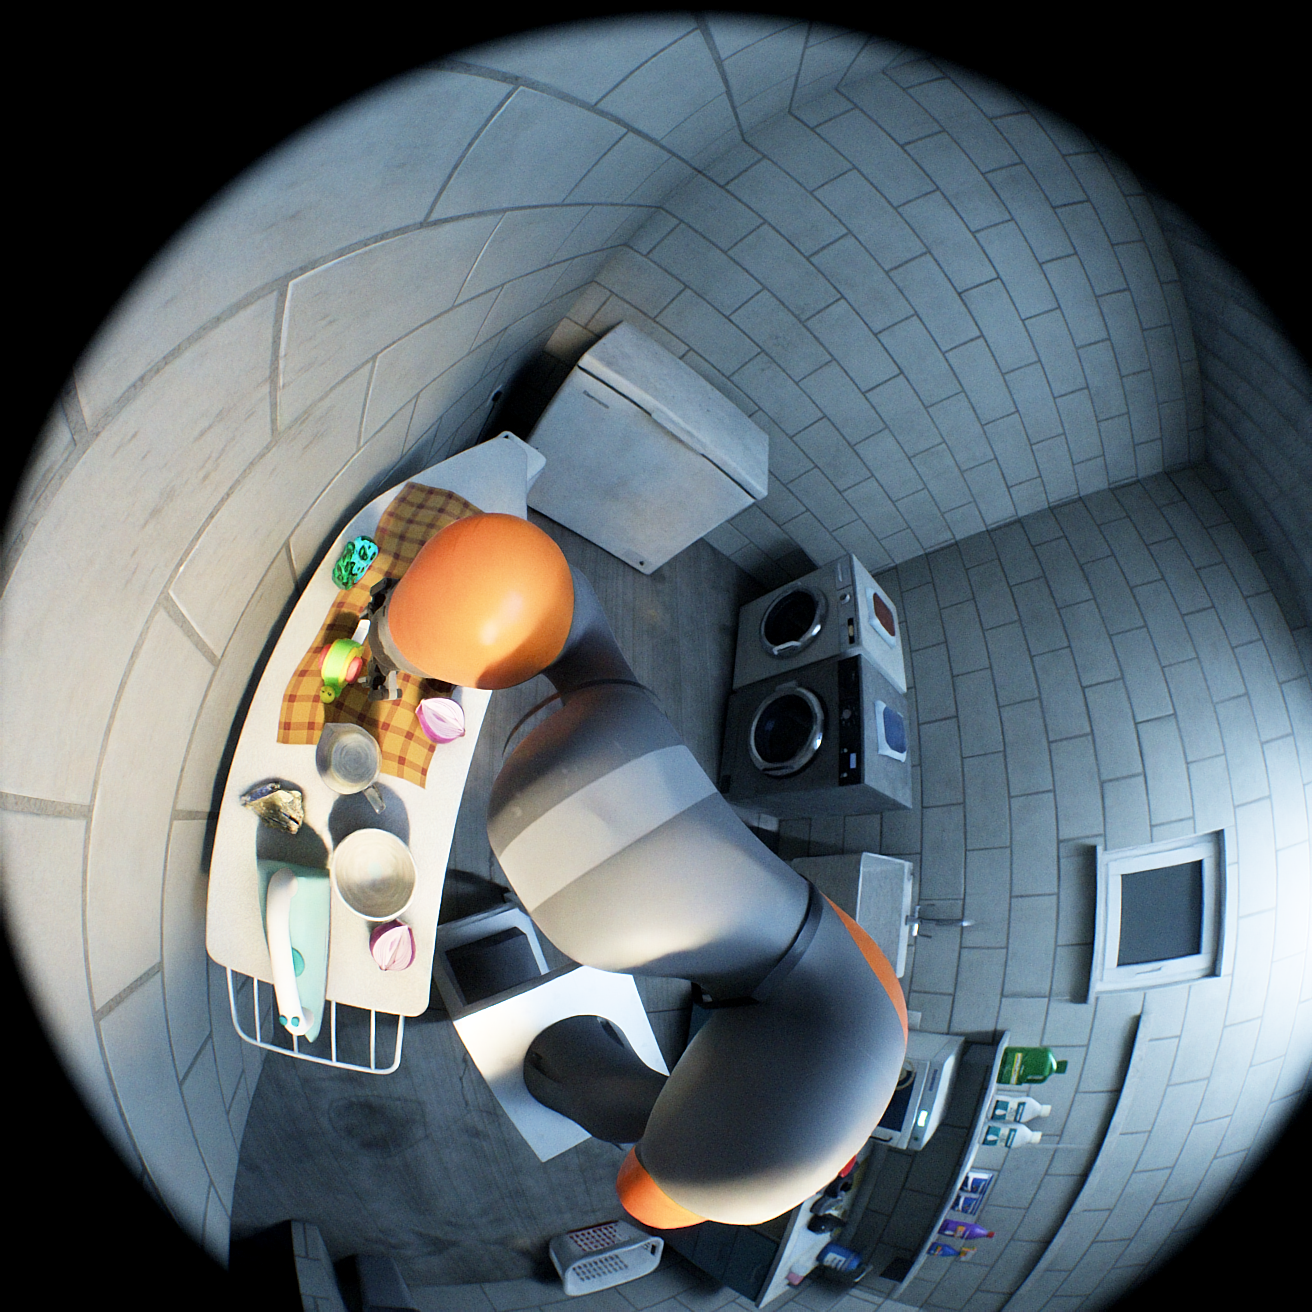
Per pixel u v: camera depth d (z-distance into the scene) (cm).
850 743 163.9
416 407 59.6
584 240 55.8
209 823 34.9
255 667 44.5
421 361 45.6
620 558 196.5
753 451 151.1
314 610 44.4
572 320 118.8
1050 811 132.7
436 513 60.0
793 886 22.4
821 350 124.2
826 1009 18.7
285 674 40.6
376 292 19.4
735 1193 10.8
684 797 20.3
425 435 77.8
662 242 83.5
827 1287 64.9
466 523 20.9
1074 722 133.7
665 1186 12.5
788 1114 13.4
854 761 159.5
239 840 31.9
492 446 69.2
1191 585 87.3
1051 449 126.4
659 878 18.0
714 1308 56.5
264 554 34.1
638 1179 27.8
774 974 20.0
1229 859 56.7
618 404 116.3
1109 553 127.3
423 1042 97.6
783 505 215.7
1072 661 139.7
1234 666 67.1
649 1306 56.3
